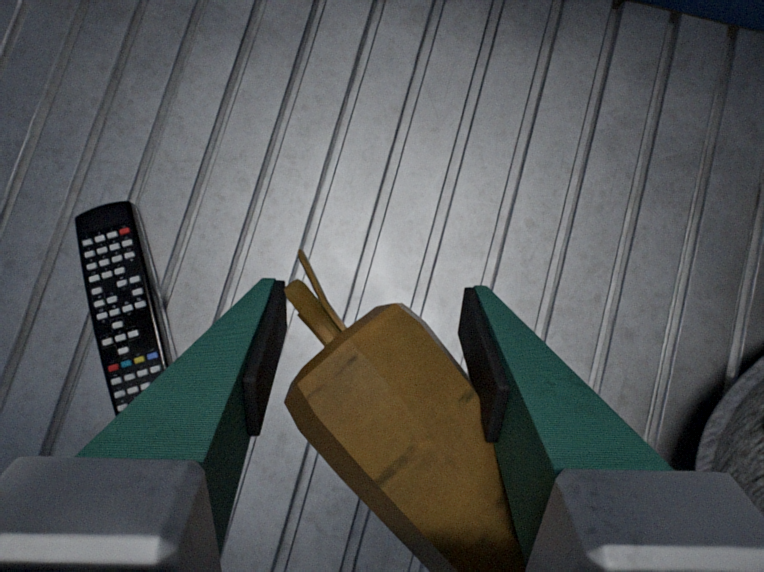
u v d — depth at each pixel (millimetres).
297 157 403
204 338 81
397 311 90
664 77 414
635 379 378
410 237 394
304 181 401
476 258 391
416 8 418
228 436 69
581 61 410
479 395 88
